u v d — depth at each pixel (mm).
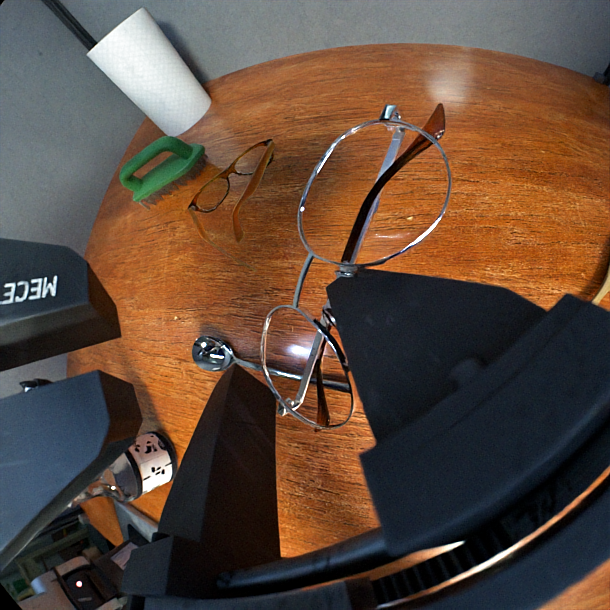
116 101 293
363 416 215
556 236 234
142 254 283
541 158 257
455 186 255
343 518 192
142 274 275
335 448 210
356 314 65
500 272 232
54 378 230
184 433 222
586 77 297
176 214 289
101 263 295
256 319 243
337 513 194
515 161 258
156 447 194
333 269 247
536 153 259
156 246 281
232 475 52
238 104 332
